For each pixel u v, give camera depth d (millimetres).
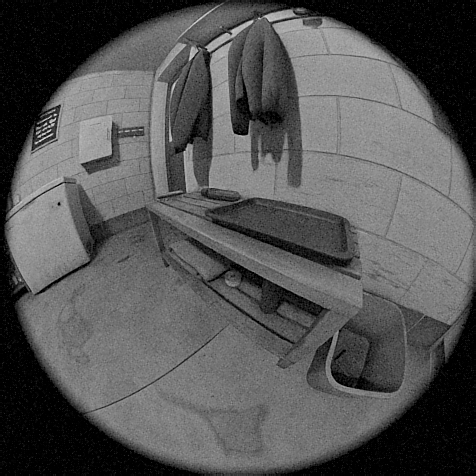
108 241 1142
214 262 617
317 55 130
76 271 630
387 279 313
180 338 447
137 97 763
